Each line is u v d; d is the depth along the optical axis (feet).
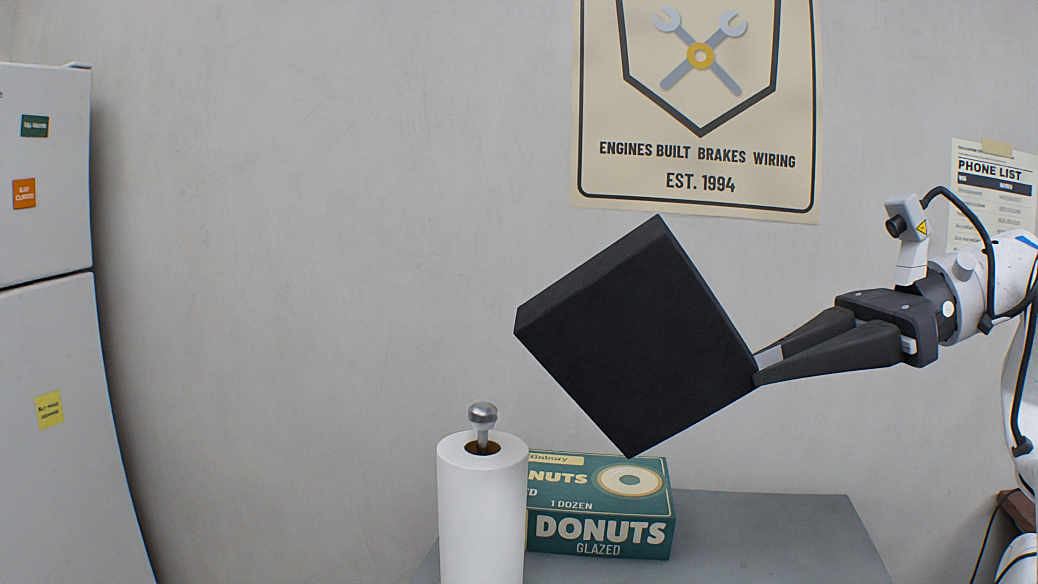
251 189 3.606
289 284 3.665
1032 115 2.364
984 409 2.765
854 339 1.223
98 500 3.715
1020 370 1.082
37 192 3.087
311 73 3.358
